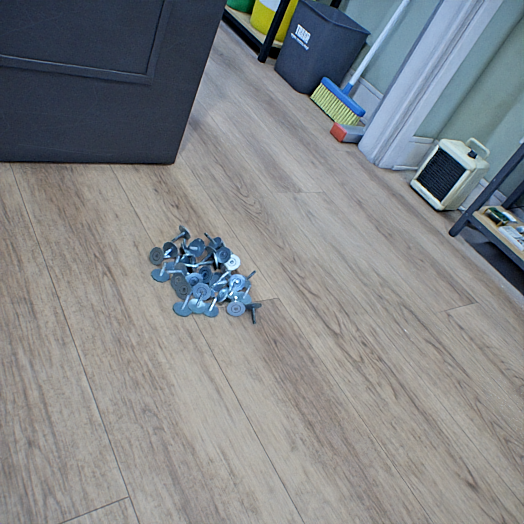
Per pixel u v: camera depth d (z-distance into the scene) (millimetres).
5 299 782
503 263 1668
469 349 1204
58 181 1051
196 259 1043
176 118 1176
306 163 1636
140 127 1139
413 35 1979
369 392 956
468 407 1041
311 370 936
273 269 1126
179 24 1005
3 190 963
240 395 826
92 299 852
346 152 1854
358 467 815
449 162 1704
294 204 1395
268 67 2242
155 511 637
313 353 973
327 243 1309
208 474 703
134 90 1061
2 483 591
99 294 866
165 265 940
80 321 808
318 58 2045
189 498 667
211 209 1207
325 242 1309
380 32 2104
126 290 898
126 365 781
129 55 996
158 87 1087
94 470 644
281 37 2290
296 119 1899
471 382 1109
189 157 1352
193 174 1295
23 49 879
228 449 744
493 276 1562
